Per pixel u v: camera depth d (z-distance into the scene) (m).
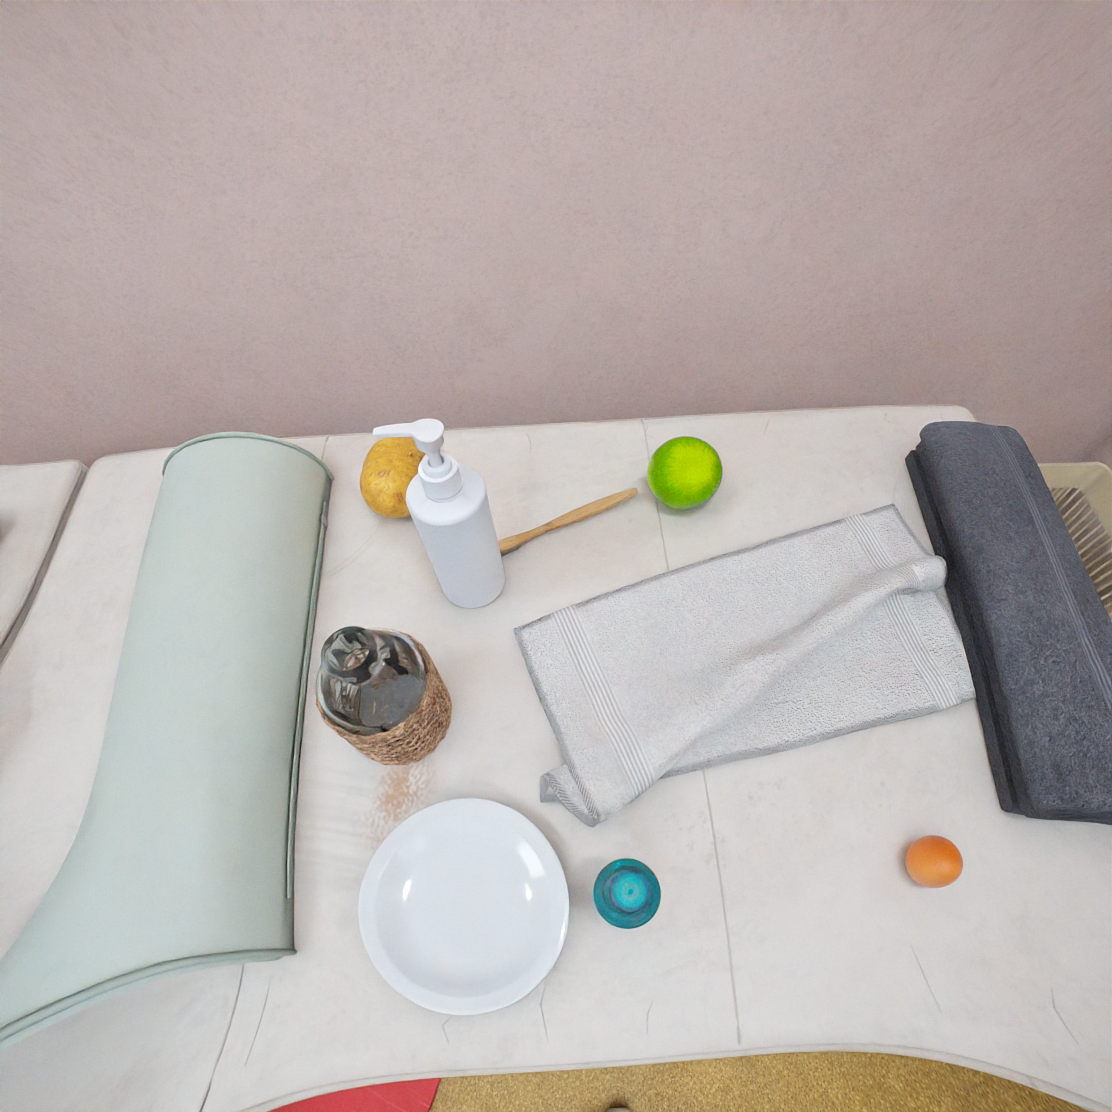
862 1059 0.883
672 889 0.482
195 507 0.592
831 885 0.477
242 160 0.594
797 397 0.956
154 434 0.934
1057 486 1.068
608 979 0.446
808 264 0.755
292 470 0.650
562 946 0.445
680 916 0.471
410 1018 0.430
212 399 0.885
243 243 0.680
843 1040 0.421
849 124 0.597
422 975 0.437
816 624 0.568
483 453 0.733
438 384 0.891
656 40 0.527
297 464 0.659
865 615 0.570
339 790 0.528
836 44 0.535
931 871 0.435
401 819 0.515
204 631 0.528
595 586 0.632
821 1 0.511
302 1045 0.421
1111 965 0.448
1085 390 0.954
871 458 0.717
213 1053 0.423
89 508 0.702
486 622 0.612
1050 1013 0.432
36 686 0.578
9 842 0.503
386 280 0.744
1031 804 0.465
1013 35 0.556
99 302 0.717
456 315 0.794
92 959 0.385
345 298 0.761
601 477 0.710
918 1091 0.874
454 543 0.512
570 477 0.711
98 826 0.435
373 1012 0.432
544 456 0.729
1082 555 1.138
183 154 0.581
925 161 0.630
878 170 0.642
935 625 0.592
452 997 0.425
